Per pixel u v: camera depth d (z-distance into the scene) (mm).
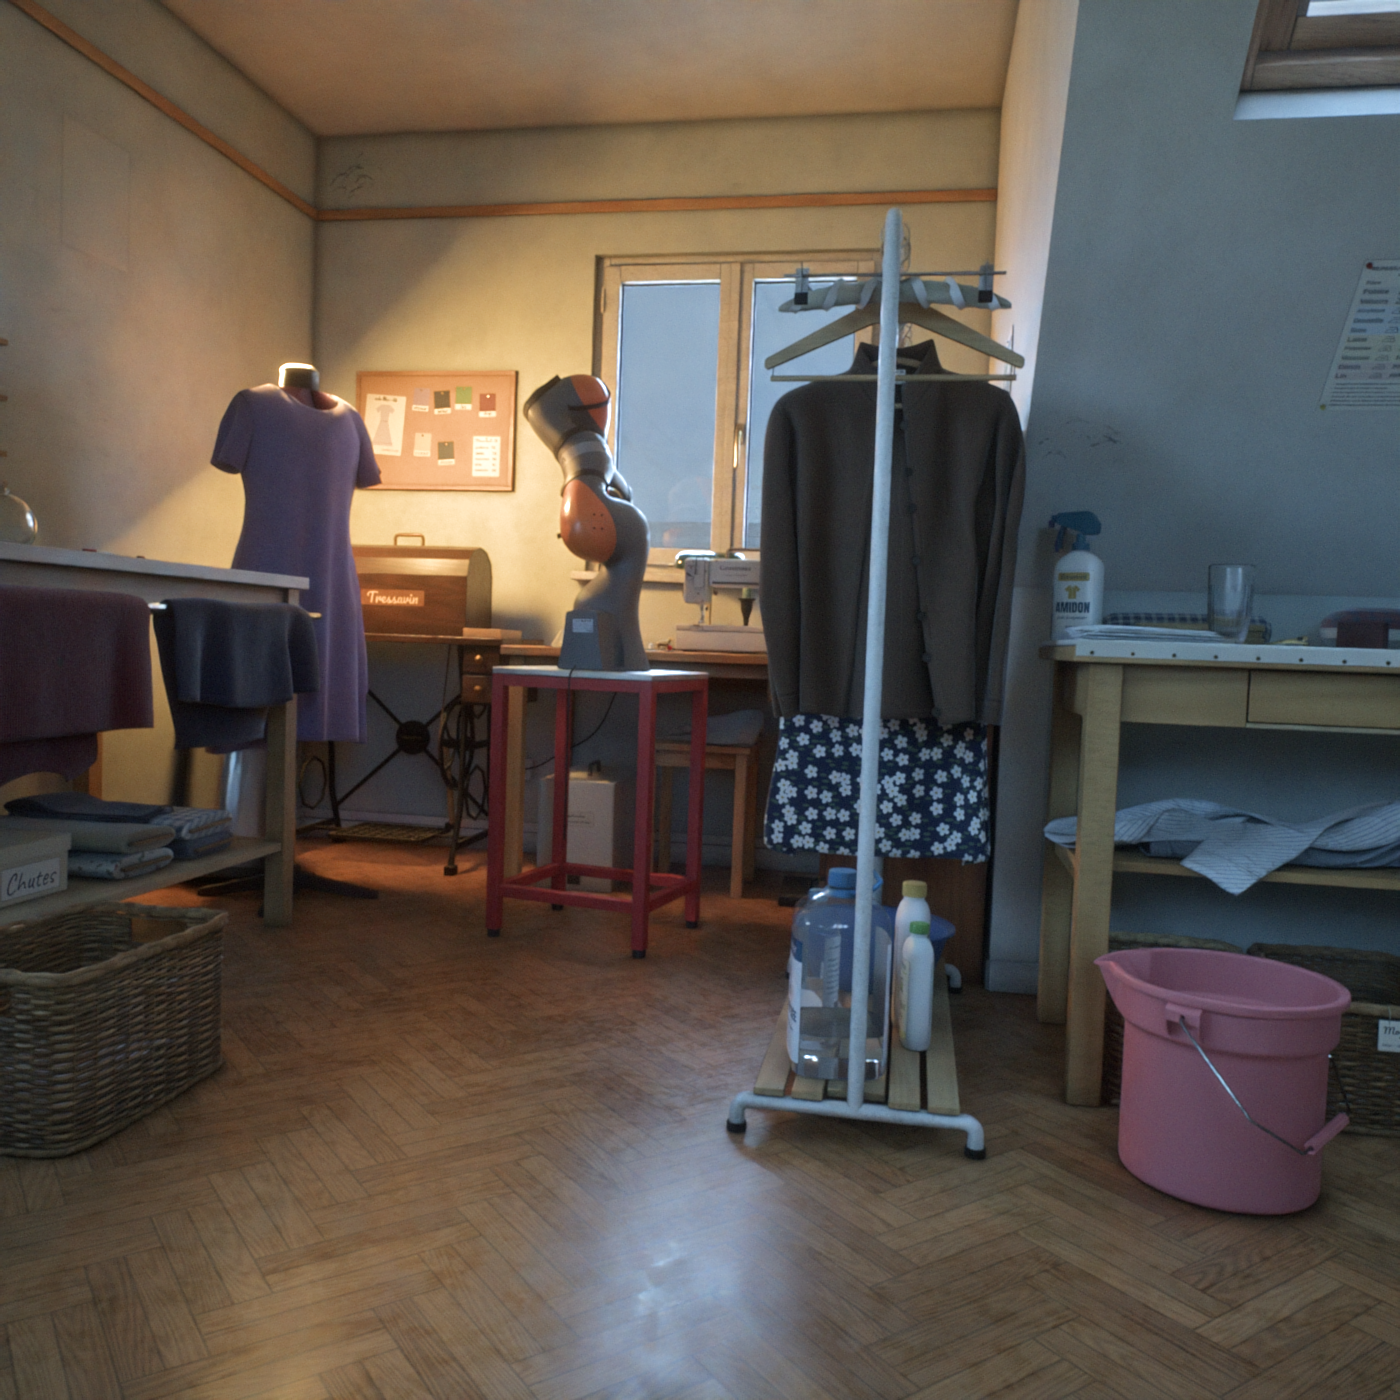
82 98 3057
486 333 4139
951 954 2737
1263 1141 1618
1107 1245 1537
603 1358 1256
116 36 3172
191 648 2418
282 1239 1475
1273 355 2147
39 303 2941
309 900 3316
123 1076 1773
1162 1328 1351
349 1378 1206
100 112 3125
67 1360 1219
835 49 3470
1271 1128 1617
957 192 3816
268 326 3967
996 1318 1359
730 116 3936
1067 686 2362
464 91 3826
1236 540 2454
